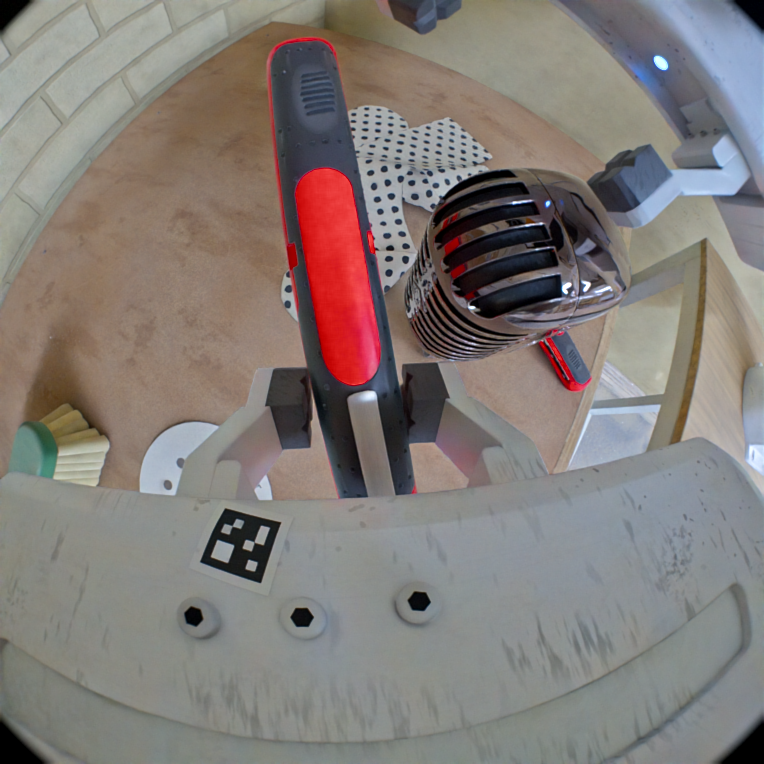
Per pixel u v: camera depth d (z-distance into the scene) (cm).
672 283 43.1
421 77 32.2
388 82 31.3
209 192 26.6
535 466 6.4
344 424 7.9
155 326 24.5
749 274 41.0
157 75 25.9
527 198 7.8
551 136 33.7
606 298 8.3
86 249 24.1
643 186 5.2
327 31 32.1
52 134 17.8
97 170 25.1
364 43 32.3
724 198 5.6
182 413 24.0
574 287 7.9
